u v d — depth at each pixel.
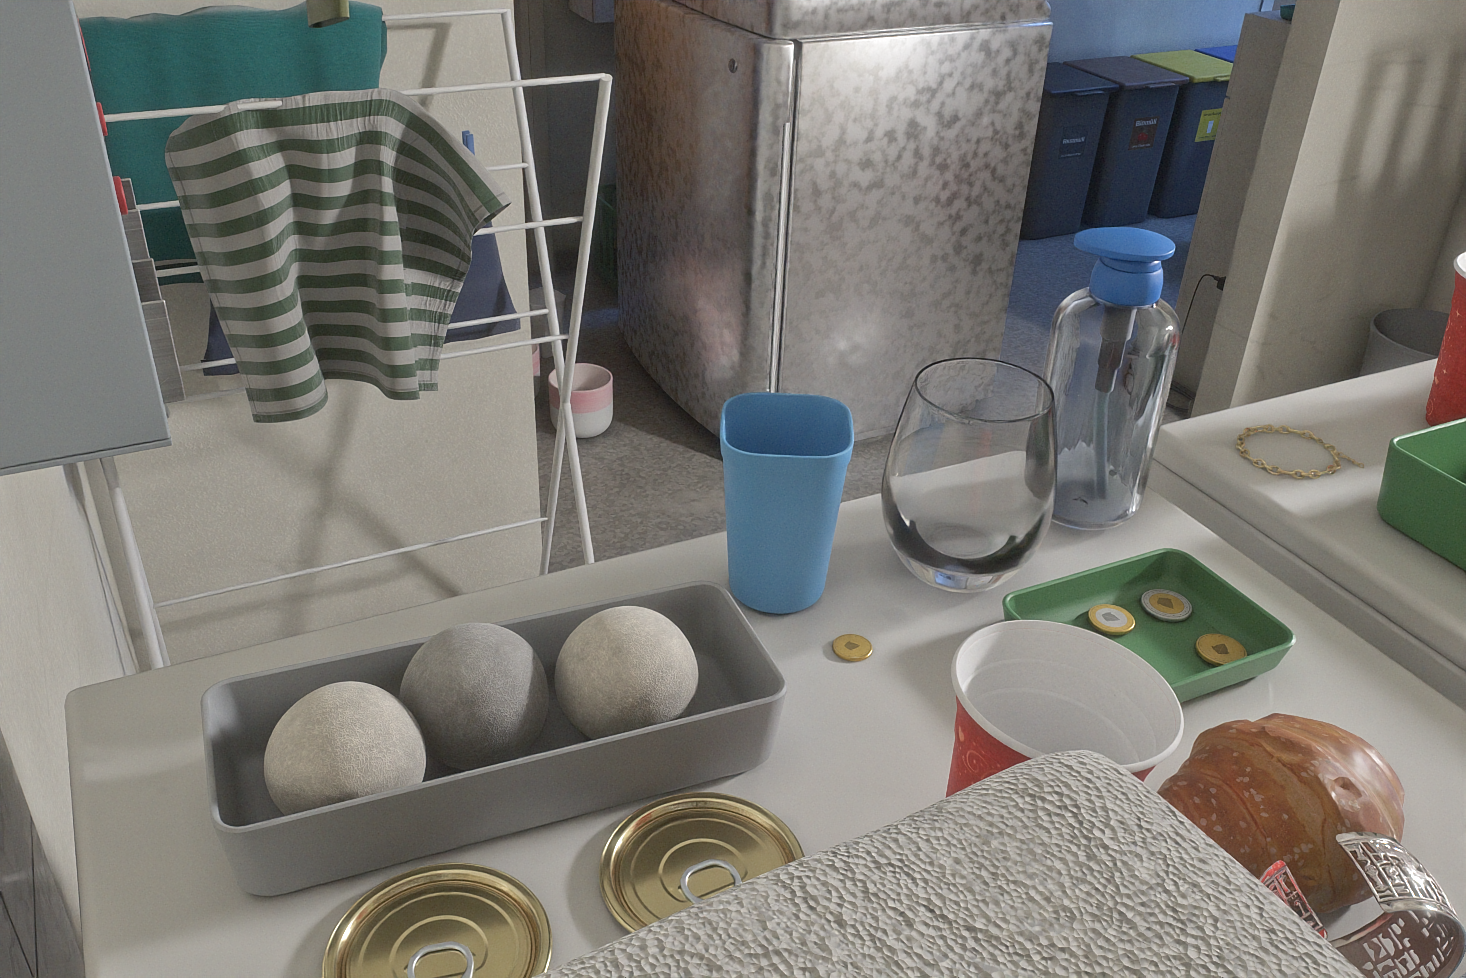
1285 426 0.839
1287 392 2.918
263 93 1.553
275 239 1.293
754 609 0.657
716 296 2.603
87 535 1.540
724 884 0.503
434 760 0.553
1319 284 2.778
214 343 1.645
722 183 2.471
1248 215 2.693
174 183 1.302
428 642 0.534
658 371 2.935
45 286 0.611
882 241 2.565
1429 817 0.549
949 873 0.335
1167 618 0.653
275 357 1.336
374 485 1.993
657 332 2.890
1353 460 0.811
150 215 1.574
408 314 1.443
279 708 0.543
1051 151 3.802
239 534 1.932
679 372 2.829
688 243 2.643
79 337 0.629
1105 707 0.473
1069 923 0.321
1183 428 0.840
